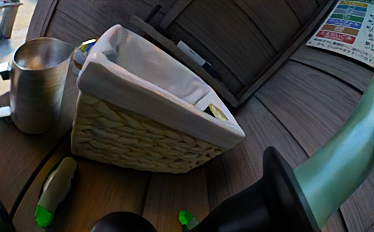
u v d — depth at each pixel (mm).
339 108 136
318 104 182
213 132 164
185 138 168
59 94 124
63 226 81
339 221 60
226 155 334
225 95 359
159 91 105
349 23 101
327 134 143
